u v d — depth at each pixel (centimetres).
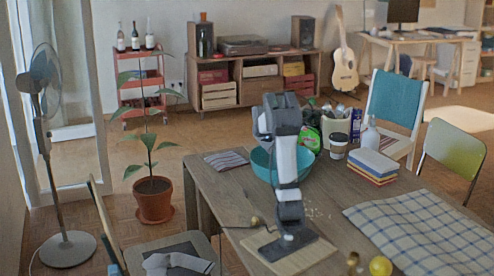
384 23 513.3
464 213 142.6
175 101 449.0
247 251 125.8
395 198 152.0
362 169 166.2
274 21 457.1
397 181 164.5
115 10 389.6
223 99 426.8
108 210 276.9
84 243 238.6
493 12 565.4
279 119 119.1
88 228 257.4
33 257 228.0
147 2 398.5
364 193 156.4
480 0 530.2
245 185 161.8
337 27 489.9
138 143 375.6
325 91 516.1
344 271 117.2
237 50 409.2
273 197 154.0
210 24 403.3
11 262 195.9
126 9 393.3
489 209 277.1
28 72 191.7
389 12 487.7
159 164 339.1
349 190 158.5
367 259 121.8
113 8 388.2
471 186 184.6
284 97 127.9
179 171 328.9
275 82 438.5
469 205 282.8
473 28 551.3
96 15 384.4
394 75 279.3
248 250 125.8
